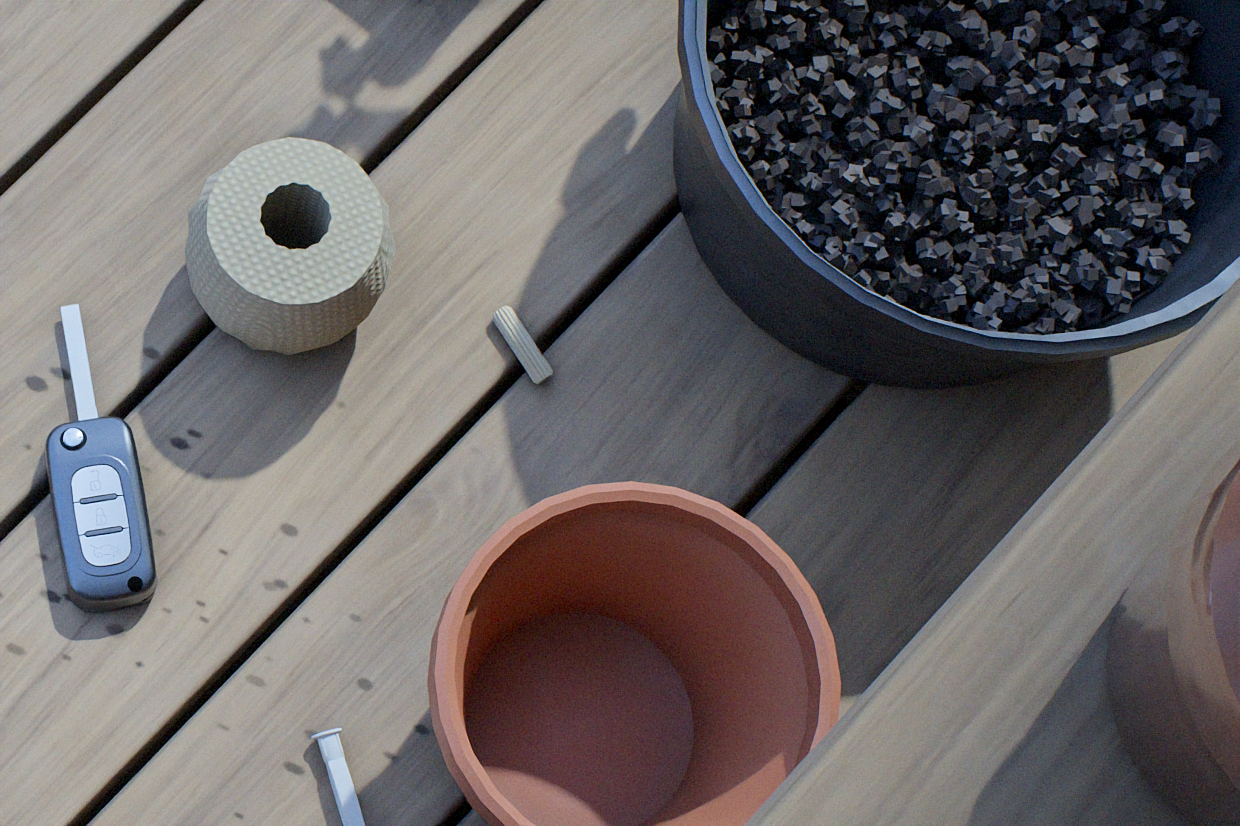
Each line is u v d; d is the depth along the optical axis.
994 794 0.487
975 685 0.492
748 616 0.806
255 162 0.860
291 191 0.863
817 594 0.883
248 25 0.940
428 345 0.908
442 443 0.907
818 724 0.766
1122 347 0.781
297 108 0.931
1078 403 0.900
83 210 0.922
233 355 0.907
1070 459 0.895
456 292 0.913
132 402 0.917
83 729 0.873
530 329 0.909
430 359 0.906
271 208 0.873
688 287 0.912
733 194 0.802
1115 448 0.504
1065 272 0.865
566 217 0.920
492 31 0.940
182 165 0.926
